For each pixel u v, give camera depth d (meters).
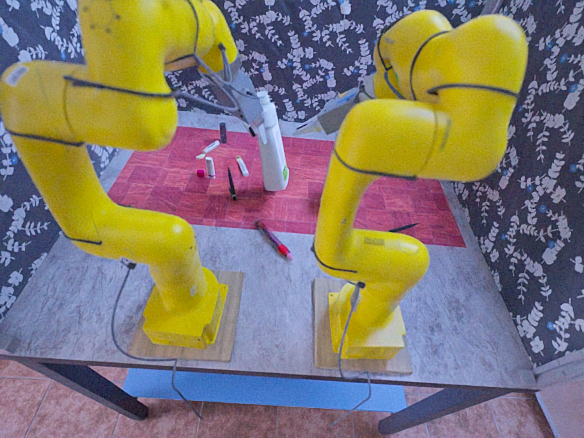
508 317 0.709
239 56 0.524
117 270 0.699
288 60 1.000
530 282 0.665
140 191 0.864
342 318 0.579
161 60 0.300
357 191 0.345
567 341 0.571
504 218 0.759
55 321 0.613
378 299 0.502
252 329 0.638
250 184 0.922
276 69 1.023
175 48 0.329
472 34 0.291
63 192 0.374
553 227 0.621
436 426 1.333
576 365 0.523
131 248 0.422
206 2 0.455
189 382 1.153
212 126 1.104
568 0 0.633
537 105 0.688
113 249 0.425
